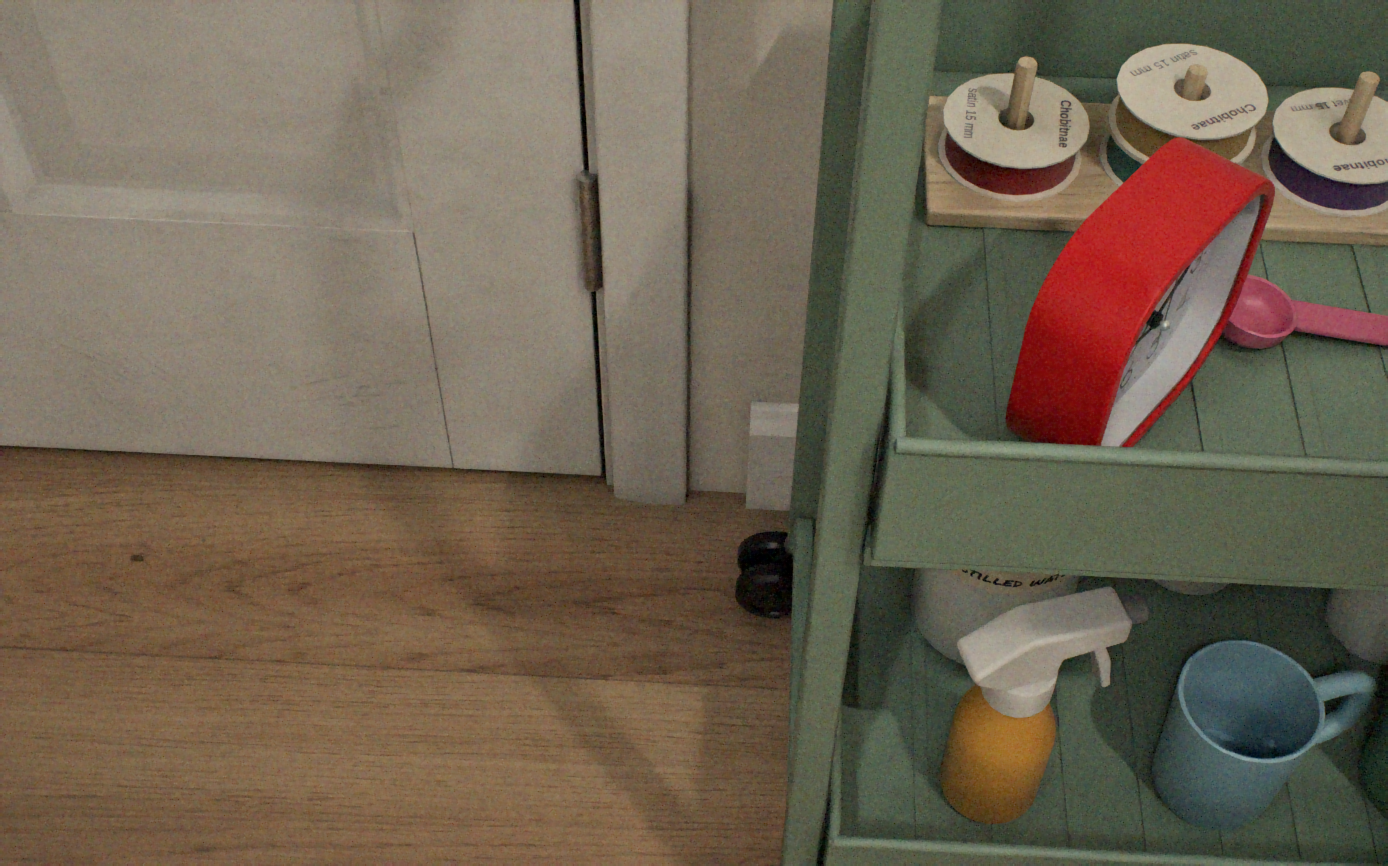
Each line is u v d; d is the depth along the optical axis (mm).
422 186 987
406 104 939
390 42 906
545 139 953
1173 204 591
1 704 1080
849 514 626
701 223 995
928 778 910
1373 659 959
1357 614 941
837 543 641
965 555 624
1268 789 854
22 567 1148
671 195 960
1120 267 576
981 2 781
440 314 1071
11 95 966
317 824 1030
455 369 1112
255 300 1071
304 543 1163
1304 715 863
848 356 559
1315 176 730
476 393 1130
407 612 1128
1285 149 733
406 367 1114
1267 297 706
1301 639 971
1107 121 775
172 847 1019
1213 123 712
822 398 965
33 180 1015
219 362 1120
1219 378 689
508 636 1117
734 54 898
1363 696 873
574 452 1174
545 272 1037
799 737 758
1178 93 738
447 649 1110
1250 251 647
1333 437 670
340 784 1047
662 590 1142
